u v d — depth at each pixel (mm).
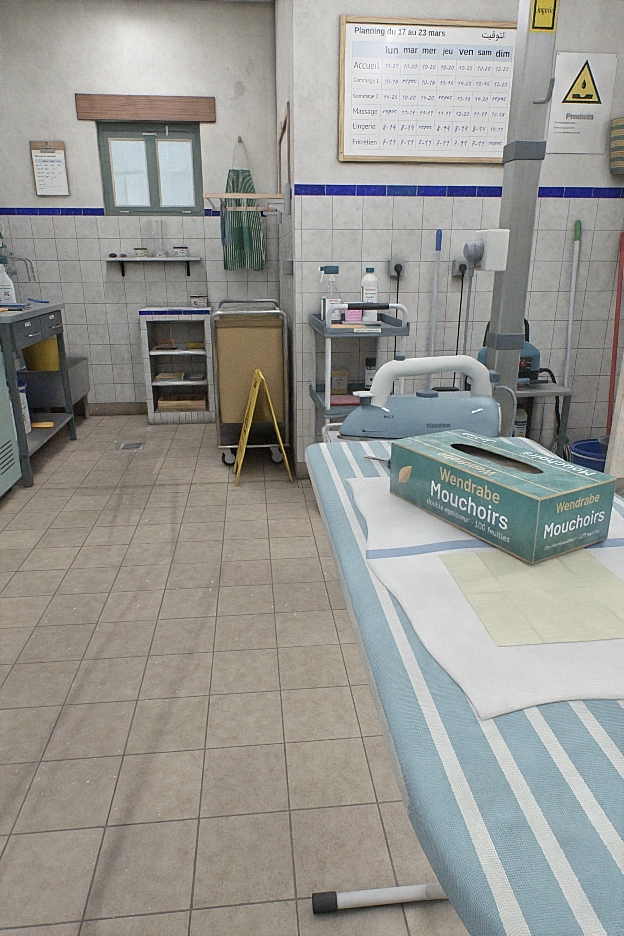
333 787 1415
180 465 3609
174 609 2131
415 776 359
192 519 2864
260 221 4348
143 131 4205
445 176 2947
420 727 394
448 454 703
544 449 965
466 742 382
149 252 4403
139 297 4497
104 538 2671
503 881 297
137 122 4179
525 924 278
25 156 4131
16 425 3157
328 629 2015
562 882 297
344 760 1490
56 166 4154
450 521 687
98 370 4638
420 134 2868
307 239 2977
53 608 2138
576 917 281
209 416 4514
